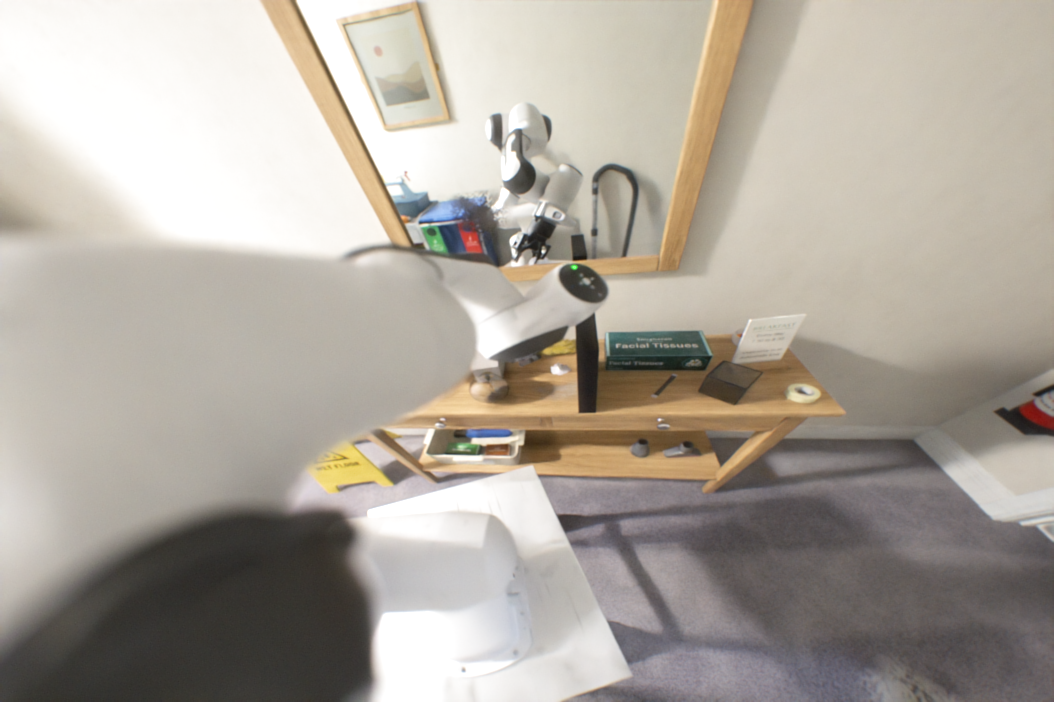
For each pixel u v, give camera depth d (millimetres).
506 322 361
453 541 310
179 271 77
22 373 59
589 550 1169
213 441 76
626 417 795
